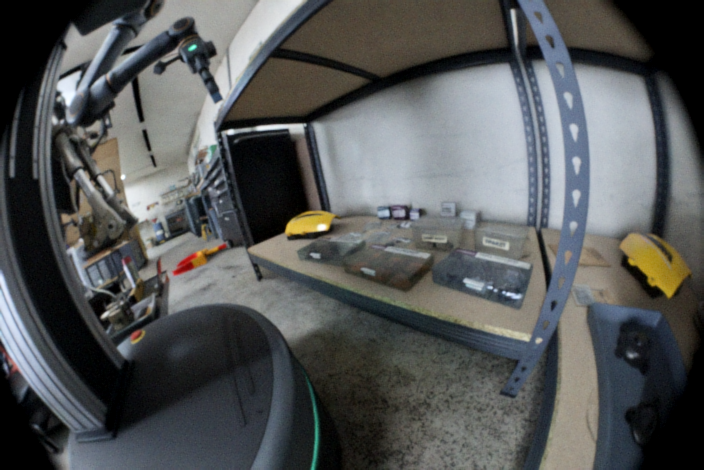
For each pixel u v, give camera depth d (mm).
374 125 899
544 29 59
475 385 340
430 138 756
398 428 302
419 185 891
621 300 161
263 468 99
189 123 3022
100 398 84
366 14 282
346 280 526
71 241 1307
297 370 236
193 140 3866
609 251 294
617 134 199
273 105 809
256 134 1089
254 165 1127
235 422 141
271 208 1265
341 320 665
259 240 1230
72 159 192
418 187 898
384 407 355
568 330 196
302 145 1275
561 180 456
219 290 1043
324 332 622
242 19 1015
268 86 600
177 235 5821
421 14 270
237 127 854
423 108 708
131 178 3950
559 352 182
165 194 5243
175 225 5724
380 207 1003
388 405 358
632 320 107
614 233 332
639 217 218
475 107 569
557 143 412
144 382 170
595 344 135
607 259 274
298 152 1329
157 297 550
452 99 611
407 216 940
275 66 472
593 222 400
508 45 316
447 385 365
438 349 469
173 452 88
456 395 335
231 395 173
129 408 117
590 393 93
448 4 209
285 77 568
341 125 1024
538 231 591
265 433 133
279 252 849
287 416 156
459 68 520
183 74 1478
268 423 144
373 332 585
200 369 210
